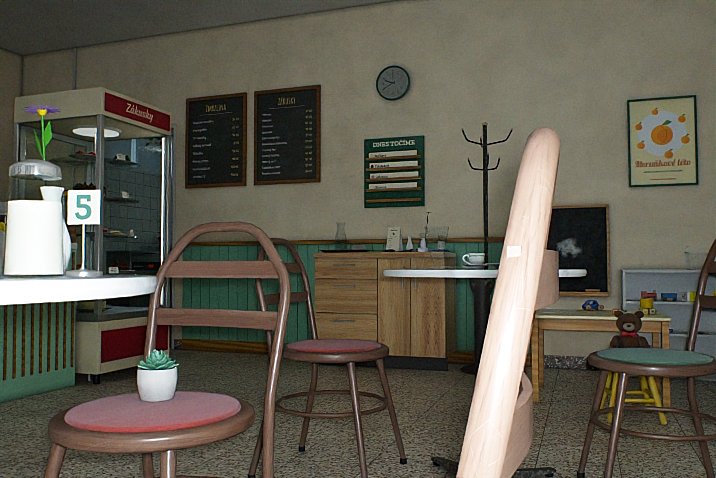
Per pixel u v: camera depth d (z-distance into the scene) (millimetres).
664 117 4461
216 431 1169
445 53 5008
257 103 5528
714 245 2114
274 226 5445
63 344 3908
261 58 5546
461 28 4973
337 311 4751
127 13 5389
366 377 4283
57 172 719
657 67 4496
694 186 4391
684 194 4410
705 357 1952
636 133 4517
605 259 4552
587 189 4623
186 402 1312
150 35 5911
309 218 5340
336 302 4756
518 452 454
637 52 4543
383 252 4624
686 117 4414
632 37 4558
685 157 4407
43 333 3766
